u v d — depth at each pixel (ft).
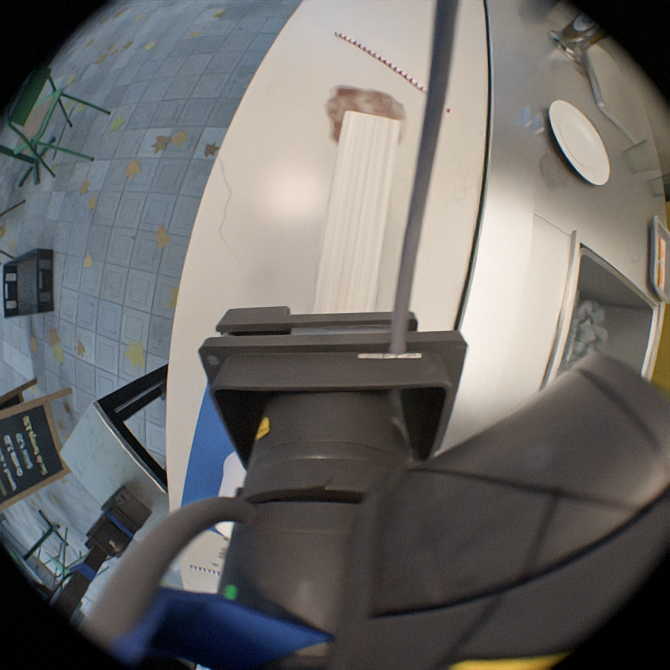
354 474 0.212
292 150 0.873
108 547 0.980
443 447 1.001
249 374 0.311
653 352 1.243
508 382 1.204
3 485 1.805
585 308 2.107
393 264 0.944
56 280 3.753
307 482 0.198
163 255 3.885
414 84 0.838
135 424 4.219
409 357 0.322
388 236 0.931
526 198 0.890
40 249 3.267
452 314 0.977
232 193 0.883
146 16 2.800
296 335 0.355
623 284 1.213
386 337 0.341
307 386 0.291
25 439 2.660
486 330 0.948
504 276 0.926
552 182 1.085
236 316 0.411
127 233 3.783
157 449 4.301
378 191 0.520
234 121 0.840
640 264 1.180
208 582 1.126
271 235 0.911
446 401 0.298
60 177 3.431
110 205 3.676
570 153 1.024
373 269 0.540
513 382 1.206
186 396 0.967
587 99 1.000
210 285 0.921
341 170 0.511
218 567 1.103
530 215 0.900
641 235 1.153
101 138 3.423
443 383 0.285
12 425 2.414
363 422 0.266
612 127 1.033
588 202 1.107
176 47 3.205
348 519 0.176
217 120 3.625
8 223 3.361
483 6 0.744
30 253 3.203
